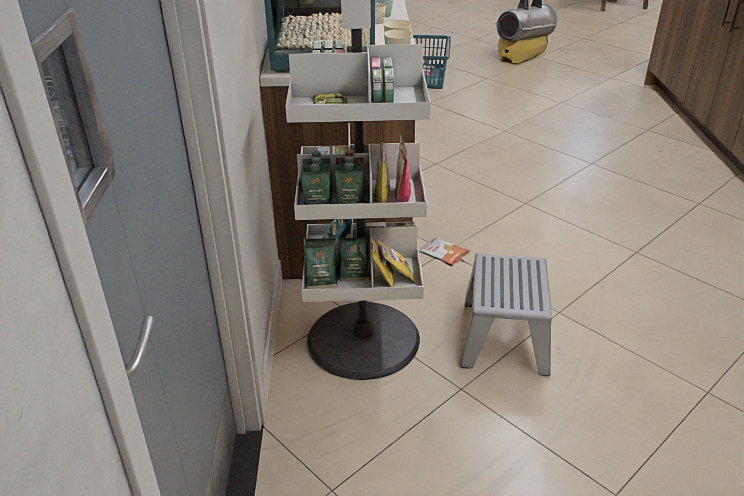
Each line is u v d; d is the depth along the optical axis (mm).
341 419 2365
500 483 2151
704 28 3952
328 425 2344
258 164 2440
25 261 730
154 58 1482
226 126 1786
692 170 3779
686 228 3312
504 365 2570
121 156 1259
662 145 4028
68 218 805
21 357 717
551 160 3893
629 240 3234
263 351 2448
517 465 2205
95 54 1149
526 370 2548
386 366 2530
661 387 2475
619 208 3467
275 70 2559
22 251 724
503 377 2520
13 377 700
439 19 6061
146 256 1389
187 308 1704
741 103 3591
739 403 2412
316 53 2023
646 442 2276
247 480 2165
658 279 2989
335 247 2403
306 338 2701
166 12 1546
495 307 2436
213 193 1817
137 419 1032
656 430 2317
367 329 2623
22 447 716
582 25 5870
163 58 1551
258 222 2404
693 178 3706
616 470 2188
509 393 2456
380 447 2267
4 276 687
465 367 2555
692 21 4089
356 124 2170
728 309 2822
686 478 2163
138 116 1363
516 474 2177
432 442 2282
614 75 4931
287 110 1940
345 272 2392
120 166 1252
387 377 2525
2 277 683
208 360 1922
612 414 2374
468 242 3234
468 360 2532
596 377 2517
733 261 3091
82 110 1116
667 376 2518
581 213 3432
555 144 4056
